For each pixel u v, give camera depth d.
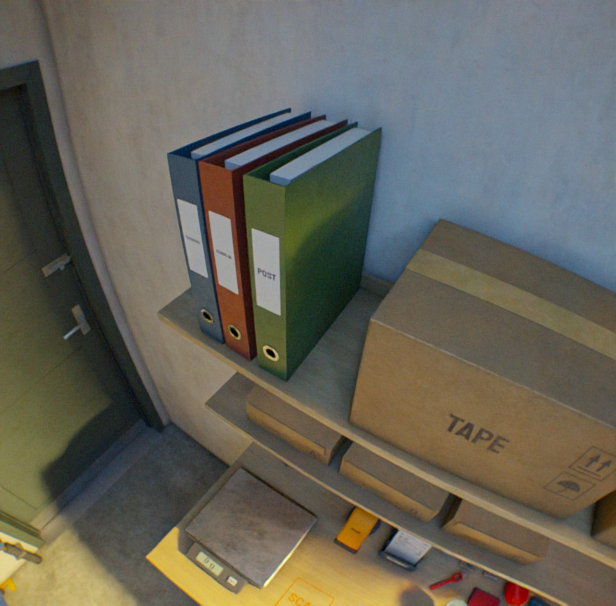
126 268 1.346
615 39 0.282
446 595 0.891
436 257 0.445
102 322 1.567
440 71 0.426
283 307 0.452
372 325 0.373
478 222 0.522
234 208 0.401
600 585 0.546
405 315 0.372
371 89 0.497
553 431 0.314
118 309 1.615
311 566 0.981
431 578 0.938
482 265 0.439
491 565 0.611
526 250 0.499
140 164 0.923
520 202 0.467
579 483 0.328
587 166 0.380
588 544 0.351
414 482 0.682
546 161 0.412
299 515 1.062
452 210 0.537
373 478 0.693
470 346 0.344
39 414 1.471
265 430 0.857
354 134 0.487
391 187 0.575
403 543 0.952
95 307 1.509
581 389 0.304
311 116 0.579
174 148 0.811
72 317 1.489
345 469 0.753
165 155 0.844
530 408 0.316
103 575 1.526
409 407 0.412
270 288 0.444
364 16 0.430
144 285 1.327
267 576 0.914
